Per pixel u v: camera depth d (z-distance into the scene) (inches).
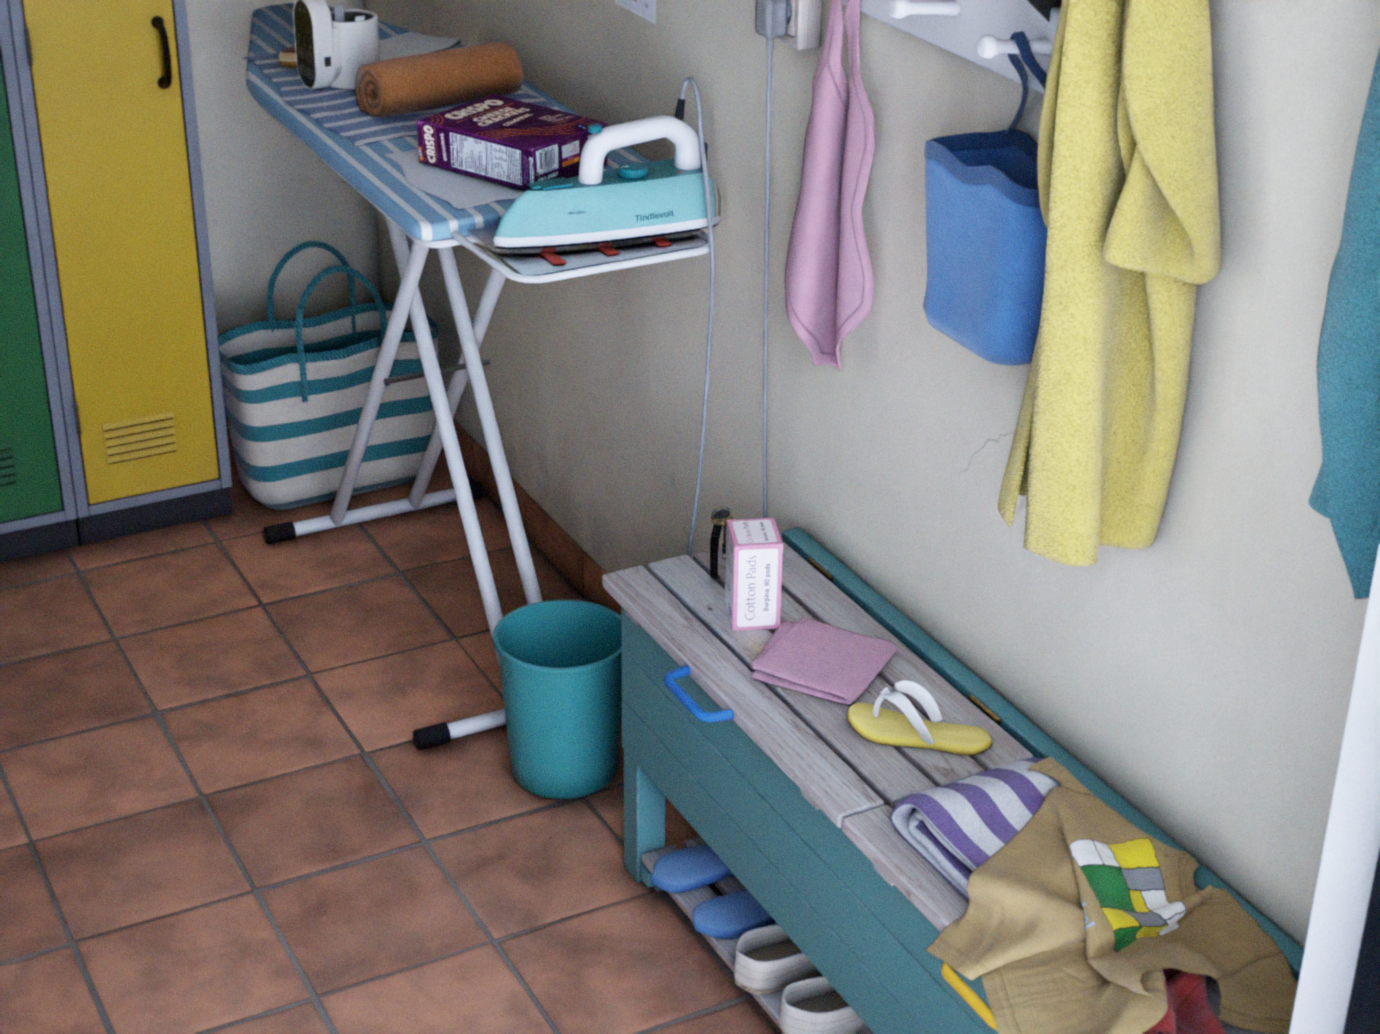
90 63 136.85
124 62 137.83
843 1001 106.01
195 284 146.44
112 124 139.16
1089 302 80.72
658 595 108.87
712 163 116.31
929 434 102.29
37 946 112.80
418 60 126.08
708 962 112.29
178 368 148.44
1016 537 97.48
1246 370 81.17
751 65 110.23
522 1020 108.11
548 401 144.61
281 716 132.35
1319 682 81.16
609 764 125.16
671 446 128.58
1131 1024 79.19
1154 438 84.63
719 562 111.99
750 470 119.91
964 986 82.96
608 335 133.46
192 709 132.97
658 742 110.94
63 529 150.00
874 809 92.81
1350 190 68.09
